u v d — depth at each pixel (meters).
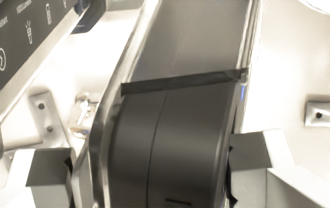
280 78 0.447
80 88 0.471
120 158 0.114
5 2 0.153
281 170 0.125
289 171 0.124
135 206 0.118
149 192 0.114
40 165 0.140
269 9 0.437
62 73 0.471
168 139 0.113
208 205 0.112
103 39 0.460
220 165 0.111
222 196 0.140
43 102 0.473
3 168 0.497
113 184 0.116
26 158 0.143
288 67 0.444
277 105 0.452
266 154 0.132
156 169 0.112
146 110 0.117
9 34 0.154
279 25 0.439
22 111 0.483
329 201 0.112
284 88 0.448
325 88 0.443
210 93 0.120
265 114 0.455
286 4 0.434
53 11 0.200
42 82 0.475
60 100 0.476
